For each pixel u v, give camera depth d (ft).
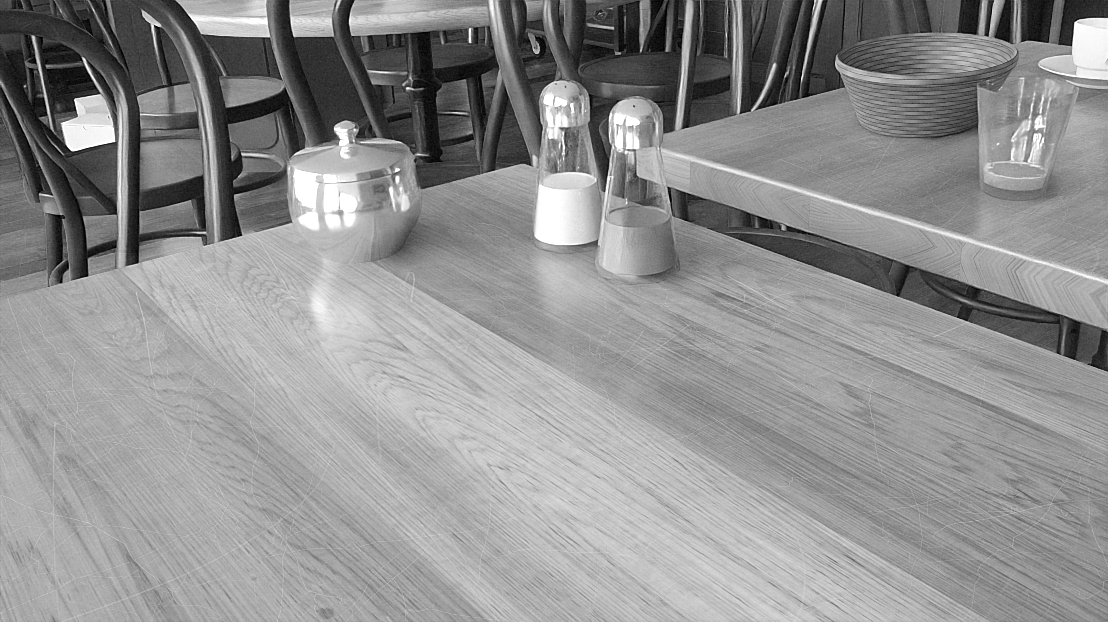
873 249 2.447
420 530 1.336
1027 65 3.741
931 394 1.592
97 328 1.951
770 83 5.908
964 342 1.744
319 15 5.568
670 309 1.915
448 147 12.140
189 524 1.368
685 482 1.408
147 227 10.038
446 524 1.345
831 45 11.959
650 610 1.180
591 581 1.230
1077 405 1.542
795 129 3.073
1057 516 1.300
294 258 2.236
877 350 1.732
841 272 4.543
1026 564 1.220
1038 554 1.235
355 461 1.492
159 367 1.791
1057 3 10.967
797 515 1.329
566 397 1.635
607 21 16.290
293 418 1.612
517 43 4.253
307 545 1.317
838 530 1.297
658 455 1.472
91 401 1.689
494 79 15.428
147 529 1.361
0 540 1.351
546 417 1.581
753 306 1.912
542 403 1.621
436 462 1.481
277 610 1.206
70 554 1.318
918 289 7.926
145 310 2.018
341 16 4.457
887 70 3.278
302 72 4.643
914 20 11.018
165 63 8.734
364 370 1.748
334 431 1.571
